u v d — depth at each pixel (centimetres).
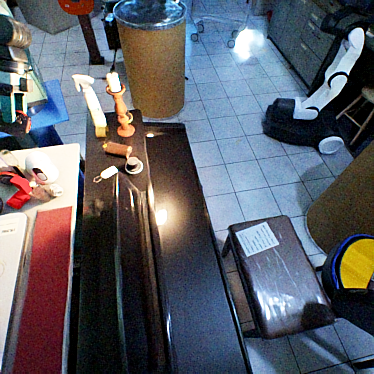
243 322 150.9
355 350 144.5
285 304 112.5
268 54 331.7
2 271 70.8
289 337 147.2
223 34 359.8
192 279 89.1
